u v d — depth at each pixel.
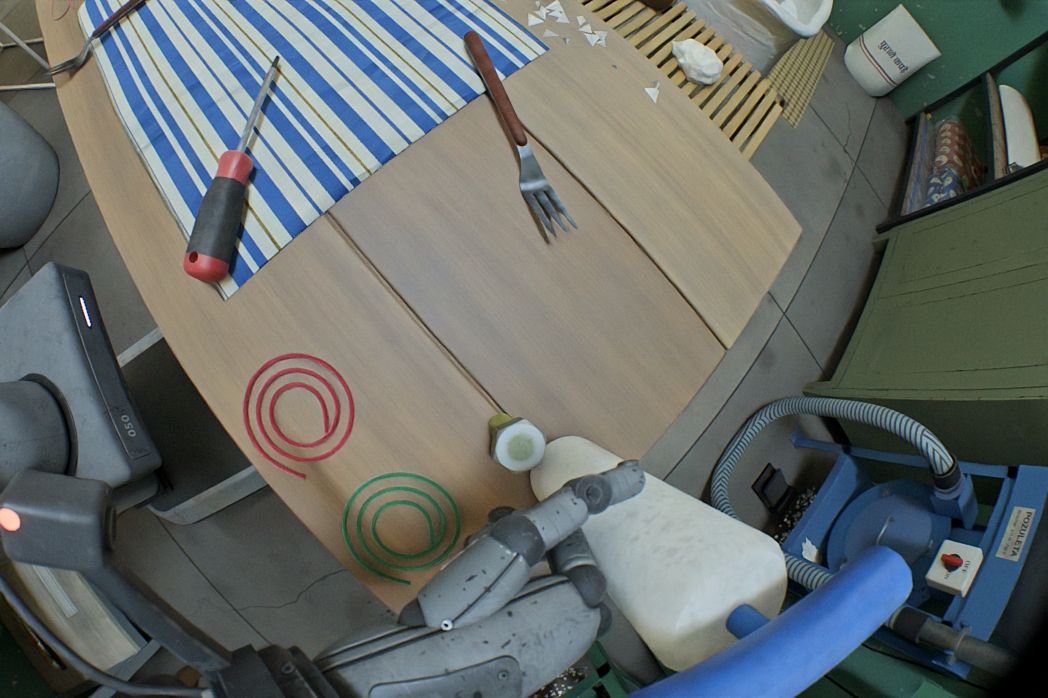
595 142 0.315
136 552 0.794
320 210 0.292
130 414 0.373
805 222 1.097
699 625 0.071
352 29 0.332
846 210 1.120
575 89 0.327
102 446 0.315
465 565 0.096
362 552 0.238
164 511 0.629
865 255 1.081
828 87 1.264
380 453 0.256
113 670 0.538
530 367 0.273
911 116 1.229
